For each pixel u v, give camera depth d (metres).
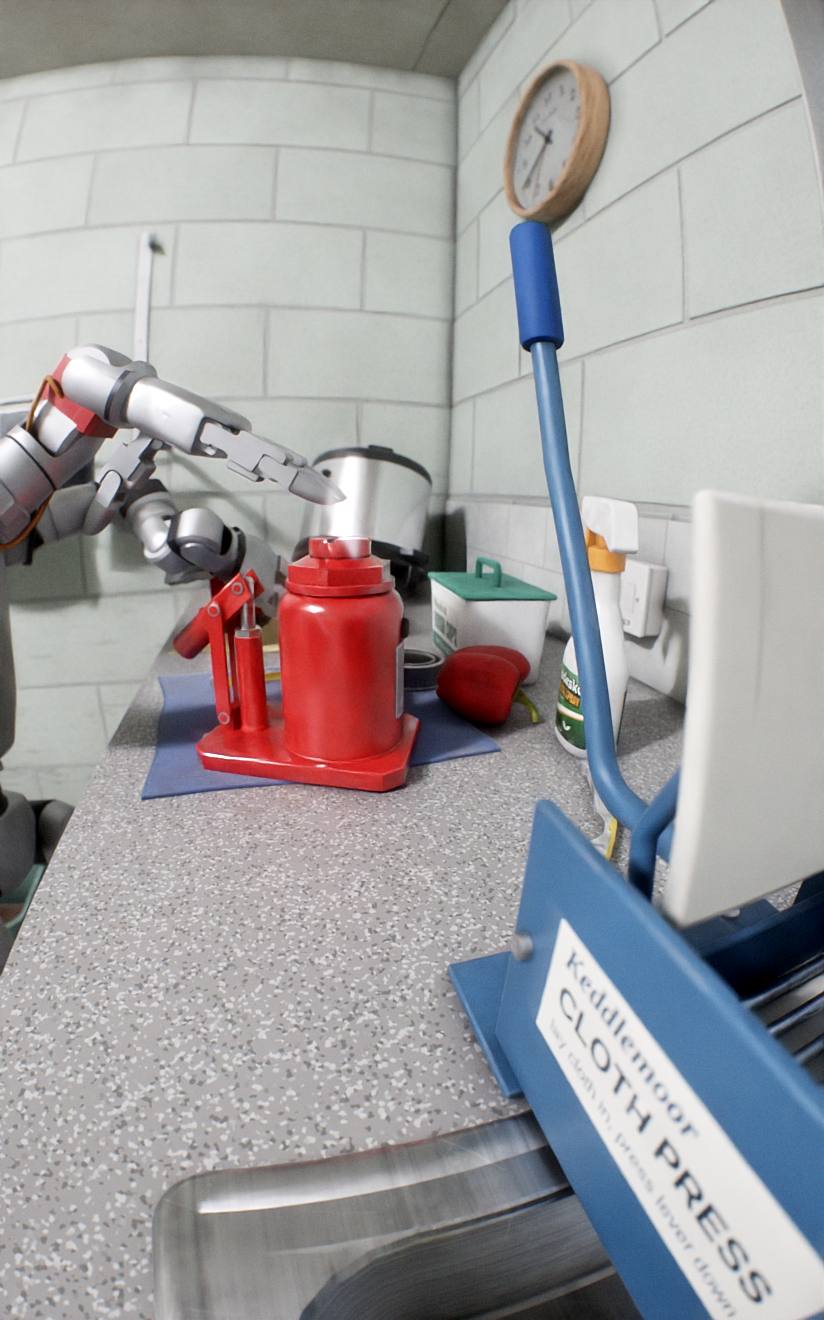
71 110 0.781
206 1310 0.090
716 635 0.116
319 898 0.296
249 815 0.374
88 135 0.826
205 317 1.077
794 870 0.138
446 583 0.666
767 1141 0.067
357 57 0.893
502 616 0.613
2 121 0.729
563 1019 0.144
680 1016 0.097
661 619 0.628
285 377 1.171
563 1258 0.166
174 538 0.581
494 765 0.459
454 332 1.223
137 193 0.924
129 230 0.954
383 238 1.113
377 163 1.039
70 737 1.286
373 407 1.246
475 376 1.130
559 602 0.867
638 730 0.532
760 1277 0.055
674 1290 0.077
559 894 0.149
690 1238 0.078
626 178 0.551
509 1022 0.185
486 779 0.436
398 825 0.371
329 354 1.179
